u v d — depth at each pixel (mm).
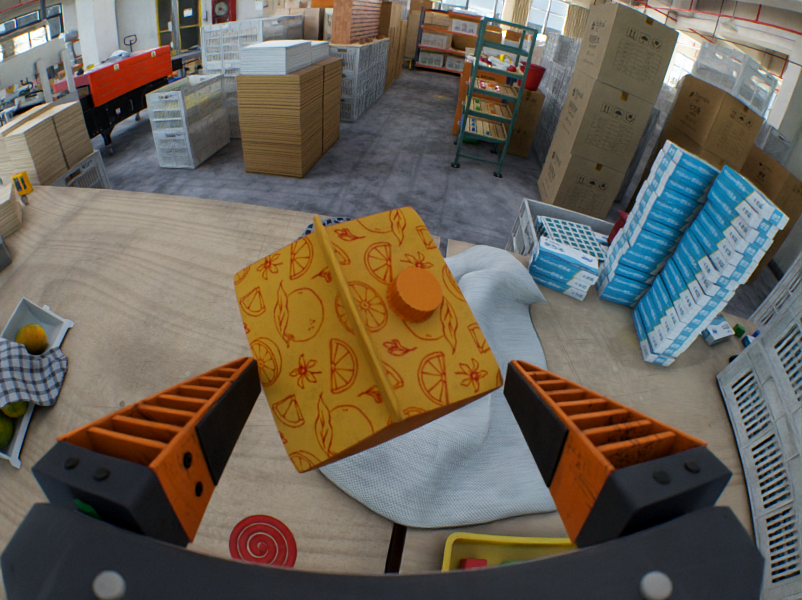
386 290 131
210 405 88
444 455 454
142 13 6232
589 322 742
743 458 480
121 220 824
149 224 820
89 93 2196
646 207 631
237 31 2397
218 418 90
